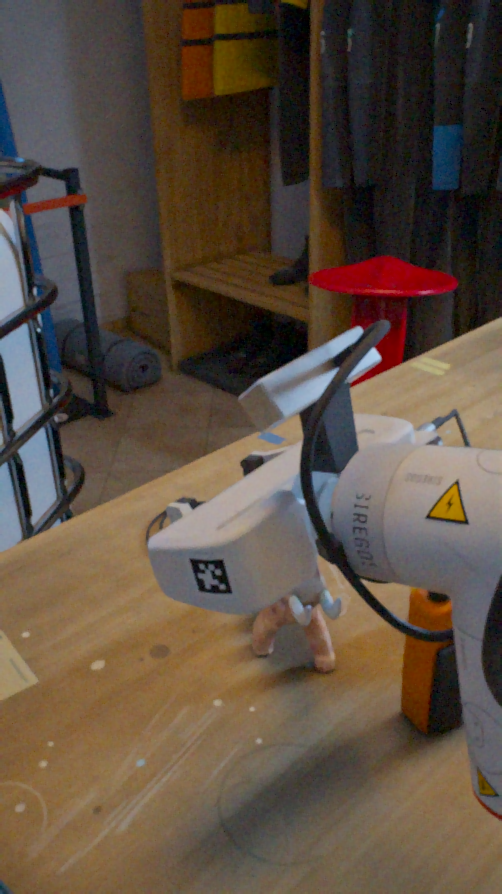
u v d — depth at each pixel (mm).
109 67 3519
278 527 454
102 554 875
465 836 572
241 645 746
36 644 755
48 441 1648
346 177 2529
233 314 3732
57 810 599
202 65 2969
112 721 671
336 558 445
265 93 3421
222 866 557
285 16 2643
